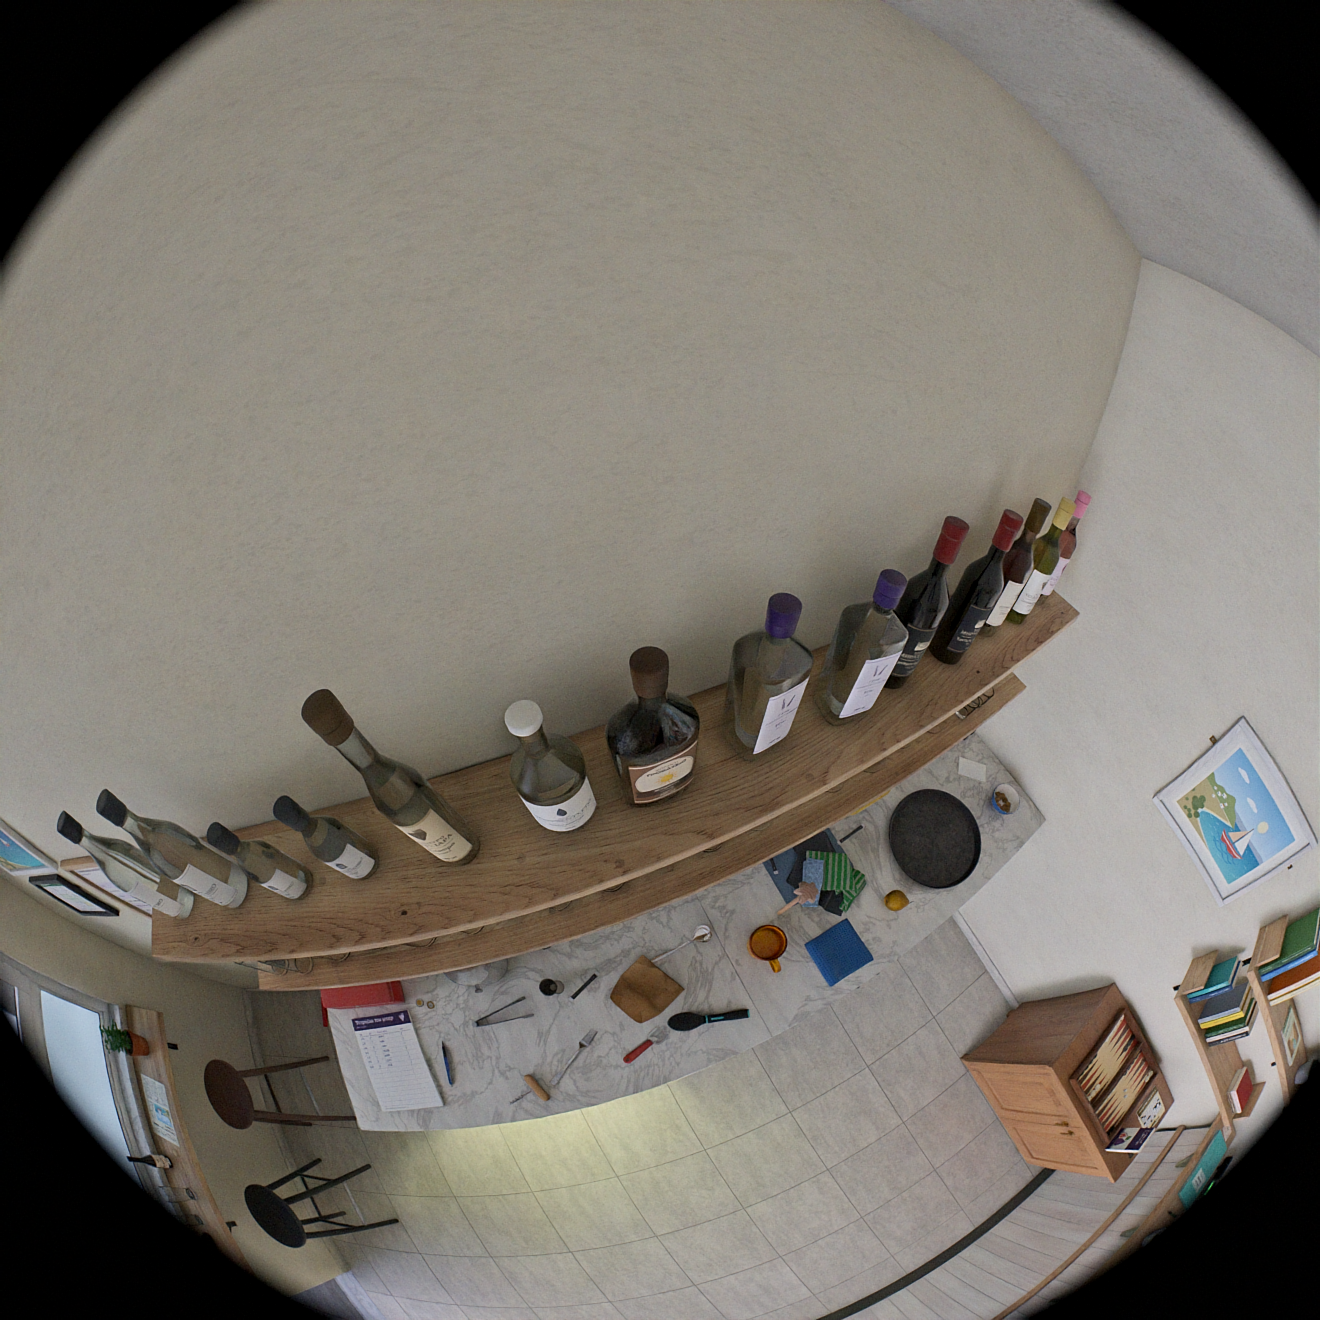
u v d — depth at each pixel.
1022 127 0.168
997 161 0.217
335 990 0.687
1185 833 0.594
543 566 0.412
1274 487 0.281
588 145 0.173
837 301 0.330
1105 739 0.902
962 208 0.270
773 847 0.770
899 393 0.436
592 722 0.613
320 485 0.262
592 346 0.292
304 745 0.408
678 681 0.632
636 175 0.202
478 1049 0.715
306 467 0.246
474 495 0.334
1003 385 0.490
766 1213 0.659
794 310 0.326
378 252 0.173
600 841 0.498
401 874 0.439
